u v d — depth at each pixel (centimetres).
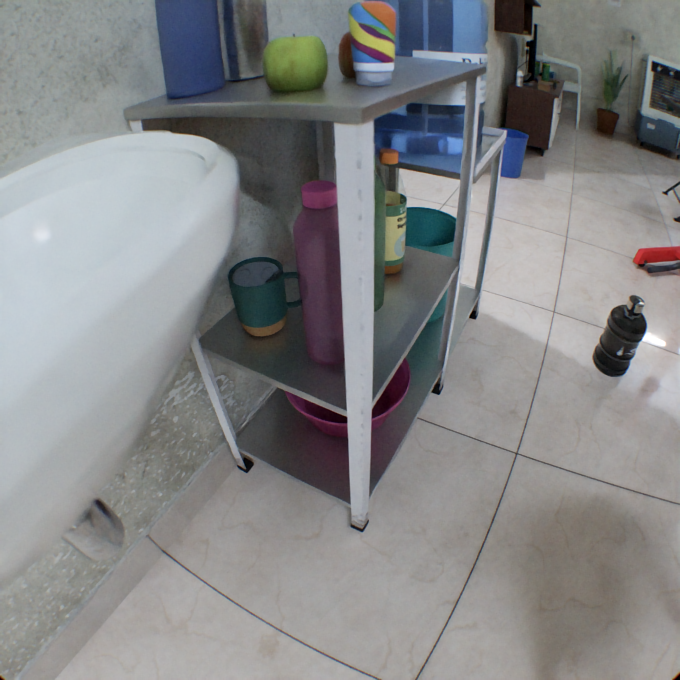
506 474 90.7
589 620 59.6
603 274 151.6
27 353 11.2
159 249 16.1
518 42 281.7
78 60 37.1
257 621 67.3
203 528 83.4
